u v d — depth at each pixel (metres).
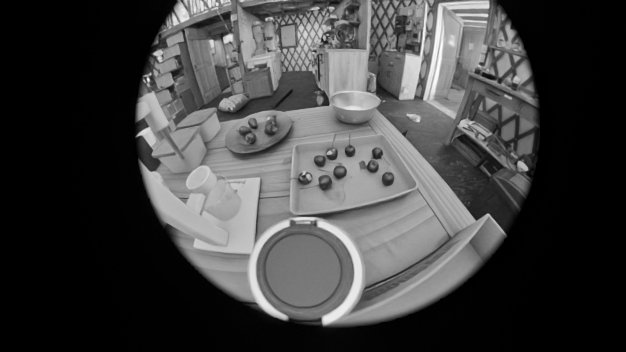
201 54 2.201
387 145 0.282
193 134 0.219
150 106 0.055
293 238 0.069
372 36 3.155
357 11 1.734
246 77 2.266
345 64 1.830
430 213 0.164
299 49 4.552
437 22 1.697
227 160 0.256
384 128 0.371
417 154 0.281
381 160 0.267
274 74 2.850
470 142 1.380
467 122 1.260
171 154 0.163
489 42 0.815
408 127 1.709
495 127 1.087
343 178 0.233
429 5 1.691
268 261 0.054
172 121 1.504
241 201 0.171
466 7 1.711
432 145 1.386
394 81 2.526
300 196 0.199
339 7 2.443
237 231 0.130
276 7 2.537
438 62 2.122
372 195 0.202
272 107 2.154
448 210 0.161
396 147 0.304
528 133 0.675
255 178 0.214
